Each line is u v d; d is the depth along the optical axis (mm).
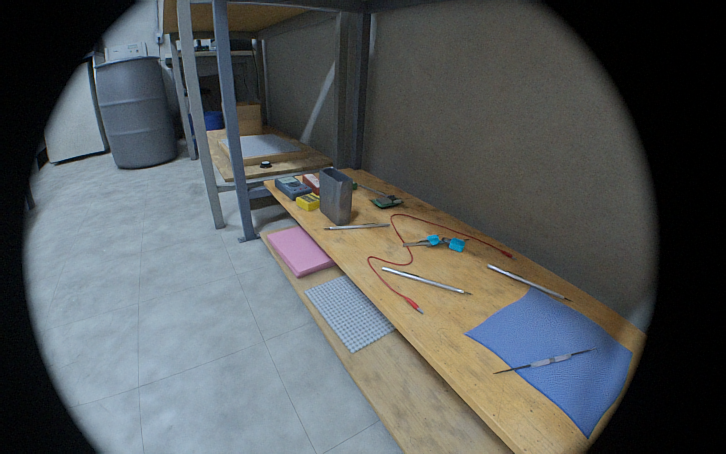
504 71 616
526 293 550
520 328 472
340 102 1159
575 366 400
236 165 927
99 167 1908
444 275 596
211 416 531
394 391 547
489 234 784
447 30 708
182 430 501
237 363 641
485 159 733
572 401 350
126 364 610
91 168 1895
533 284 566
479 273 606
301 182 955
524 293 552
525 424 330
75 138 2006
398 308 510
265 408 555
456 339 453
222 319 753
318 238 709
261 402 565
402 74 902
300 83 1571
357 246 682
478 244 709
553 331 464
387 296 536
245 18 1314
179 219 1228
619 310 520
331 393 590
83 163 2023
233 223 1210
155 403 540
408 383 562
